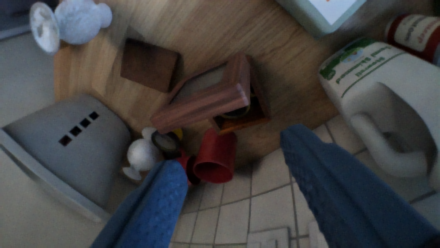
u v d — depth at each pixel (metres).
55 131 0.230
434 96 0.067
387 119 0.137
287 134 0.055
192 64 0.268
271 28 0.209
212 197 0.438
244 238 0.266
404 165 0.087
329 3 0.121
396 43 0.146
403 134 0.121
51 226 0.336
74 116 0.281
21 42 0.472
